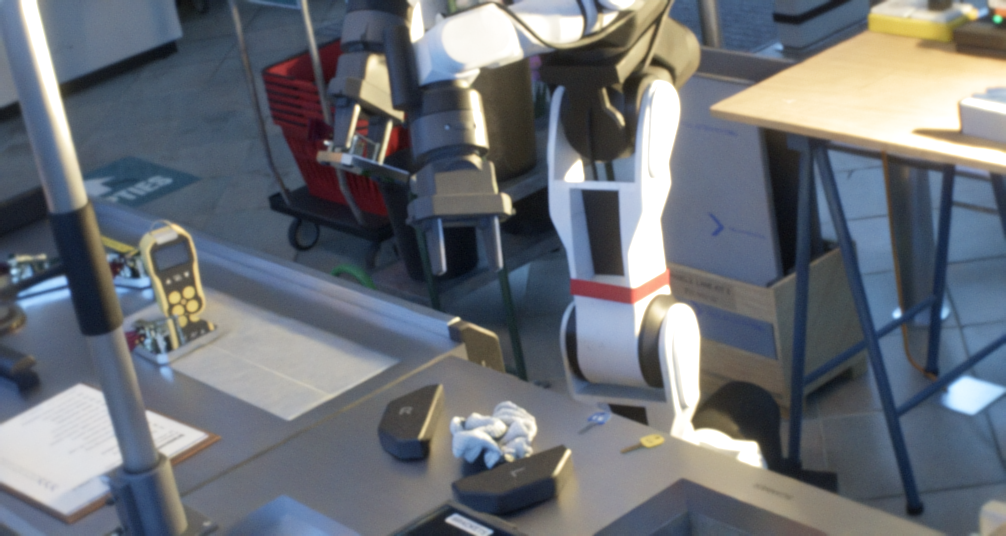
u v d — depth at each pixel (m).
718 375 3.988
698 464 2.040
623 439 2.121
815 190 3.816
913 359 3.995
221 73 6.976
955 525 3.387
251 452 2.253
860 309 3.346
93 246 1.954
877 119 3.180
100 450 2.318
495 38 2.226
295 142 5.057
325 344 2.500
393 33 2.205
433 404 2.227
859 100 3.280
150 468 2.056
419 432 2.165
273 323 2.595
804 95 3.353
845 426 3.789
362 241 5.181
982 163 2.941
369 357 2.438
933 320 3.837
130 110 6.753
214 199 5.714
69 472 2.277
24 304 2.834
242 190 5.742
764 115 3.294
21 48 1.864
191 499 2.171
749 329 3.926
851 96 3.306
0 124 6.908
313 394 2.366
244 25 7.560
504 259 4.041
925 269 4.083
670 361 2.811
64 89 7.053
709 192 3.855
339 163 2.396
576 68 2.710
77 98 7.033
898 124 3.141
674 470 2.038
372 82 2.399
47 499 2.222
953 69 3.342
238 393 2.409
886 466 3.619
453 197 2.175
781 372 3.808
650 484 2.020
